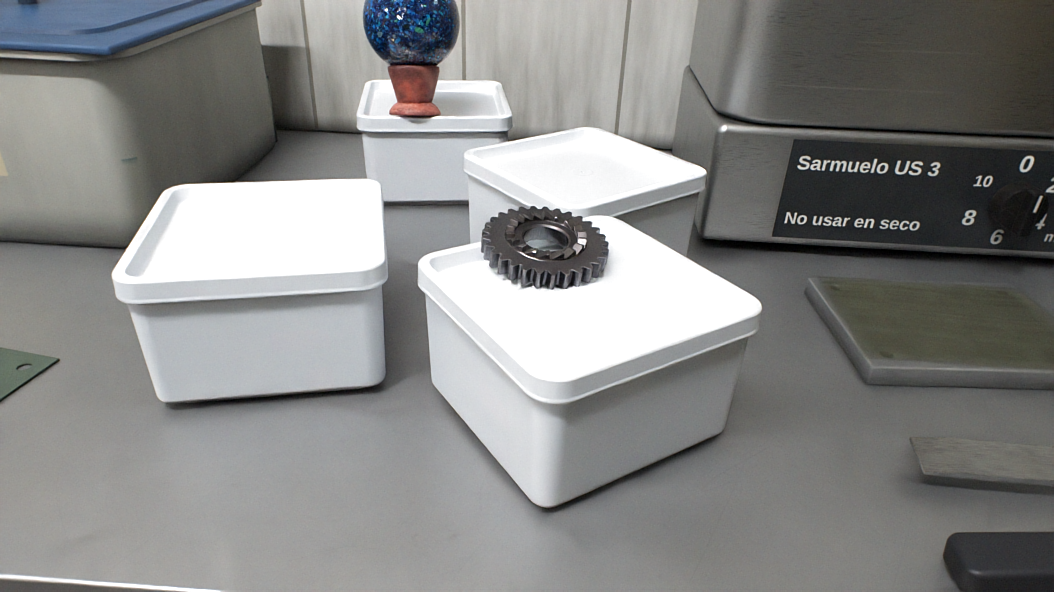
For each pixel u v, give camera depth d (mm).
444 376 348
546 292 328
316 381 355
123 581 267
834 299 443
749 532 296
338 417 351
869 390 383
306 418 349
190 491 306
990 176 480
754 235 513
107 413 348
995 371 382
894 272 503
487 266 350
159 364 334
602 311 315
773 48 450
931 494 319
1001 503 315
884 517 306
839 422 359
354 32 683
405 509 301
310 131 737
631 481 319
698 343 291
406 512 300
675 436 321
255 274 317
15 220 488
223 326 329
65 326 412
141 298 312
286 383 352
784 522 302
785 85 460
